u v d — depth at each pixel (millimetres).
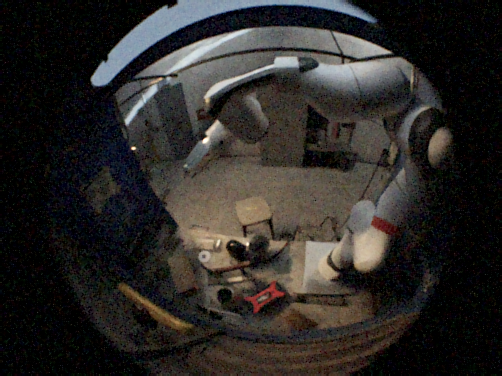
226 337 199
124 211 554
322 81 144
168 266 599
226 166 3141
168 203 2353
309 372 55
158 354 50
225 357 105
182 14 67
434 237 149
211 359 83
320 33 1199
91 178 346
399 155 349
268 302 438
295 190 2306
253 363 96
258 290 488
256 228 1814
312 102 183
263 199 1378
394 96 95
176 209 2214
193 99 2542
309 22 152
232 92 211
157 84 2244
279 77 163
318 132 2653
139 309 72
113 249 445
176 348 78
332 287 454
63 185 194
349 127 2236
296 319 374
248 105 257
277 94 1930
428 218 191
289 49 591
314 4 55
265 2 66
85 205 312
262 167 2955
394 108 110
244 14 123
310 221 1793
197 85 2306
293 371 64
